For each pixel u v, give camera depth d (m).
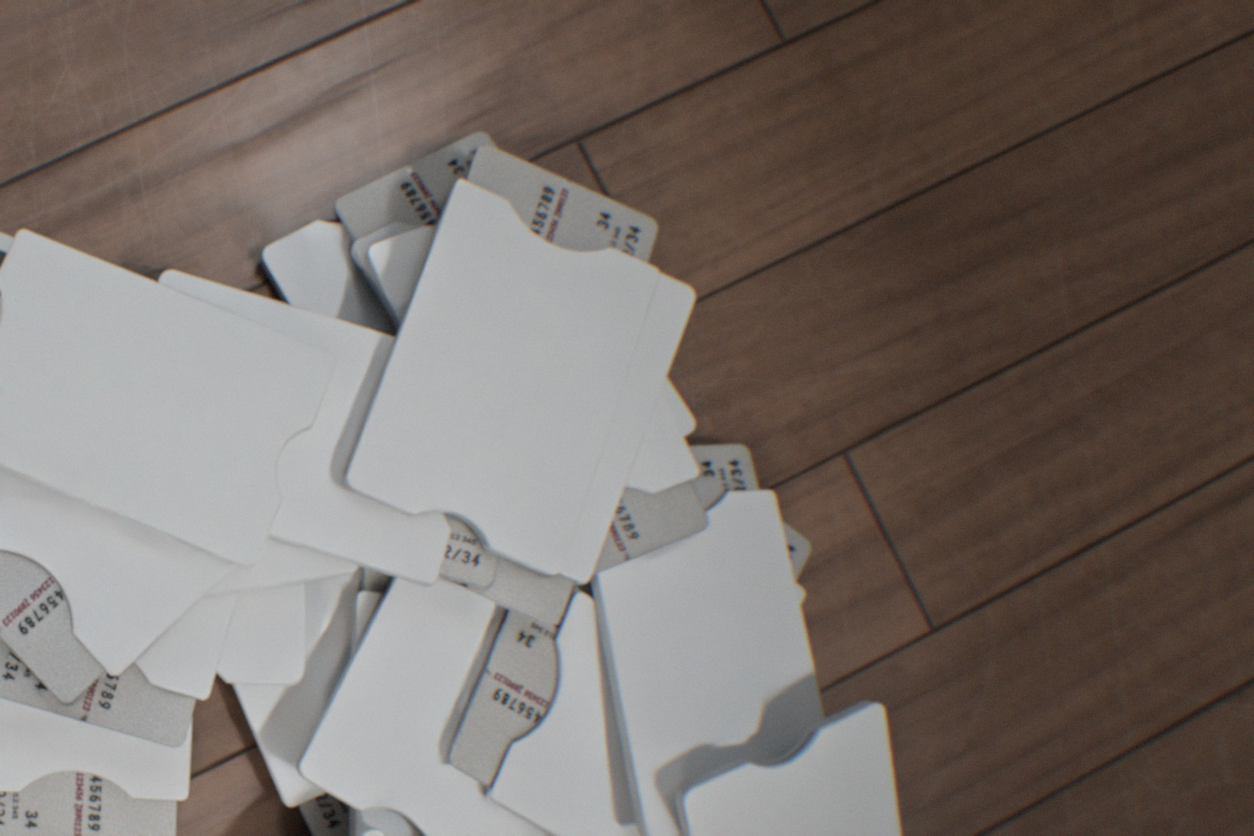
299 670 0.363
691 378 0.400
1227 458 0.402
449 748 0.361
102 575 0.358
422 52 0.406
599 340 0.367
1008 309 0.404
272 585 0.362
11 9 0.403
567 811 0.359
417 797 0.358
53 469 0.356
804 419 0.400
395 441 0.356
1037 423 0.401
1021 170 0.408
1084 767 0.393
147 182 0.400
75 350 0.362
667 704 0.361
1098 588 0.398
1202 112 0.411
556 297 0.367
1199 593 0.399
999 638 0.396
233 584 0.361
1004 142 0.409
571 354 0.365
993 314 0.404
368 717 0.359
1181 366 0.404
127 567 0.358
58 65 0.402
